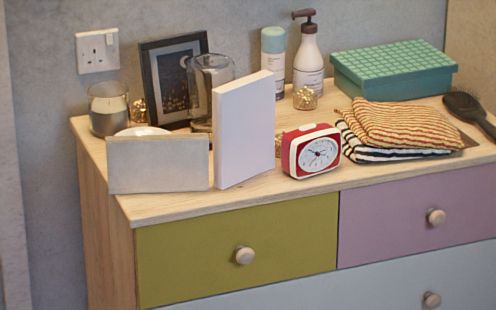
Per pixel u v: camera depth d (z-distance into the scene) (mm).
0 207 2508
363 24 2646
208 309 2274
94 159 2314
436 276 2439
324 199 2259
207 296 2267
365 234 2329
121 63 2484
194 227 2184
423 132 2295
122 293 2329
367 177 2257
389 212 2326
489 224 2429
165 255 2188
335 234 2303
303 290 2334
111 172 2167
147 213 2131
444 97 2520
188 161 2169
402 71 2511
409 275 2413
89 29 2427
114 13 2431
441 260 2425
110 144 2141
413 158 2307
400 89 2526
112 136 2157
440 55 2586
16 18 2364
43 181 2537
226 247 2228
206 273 2237
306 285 2332
